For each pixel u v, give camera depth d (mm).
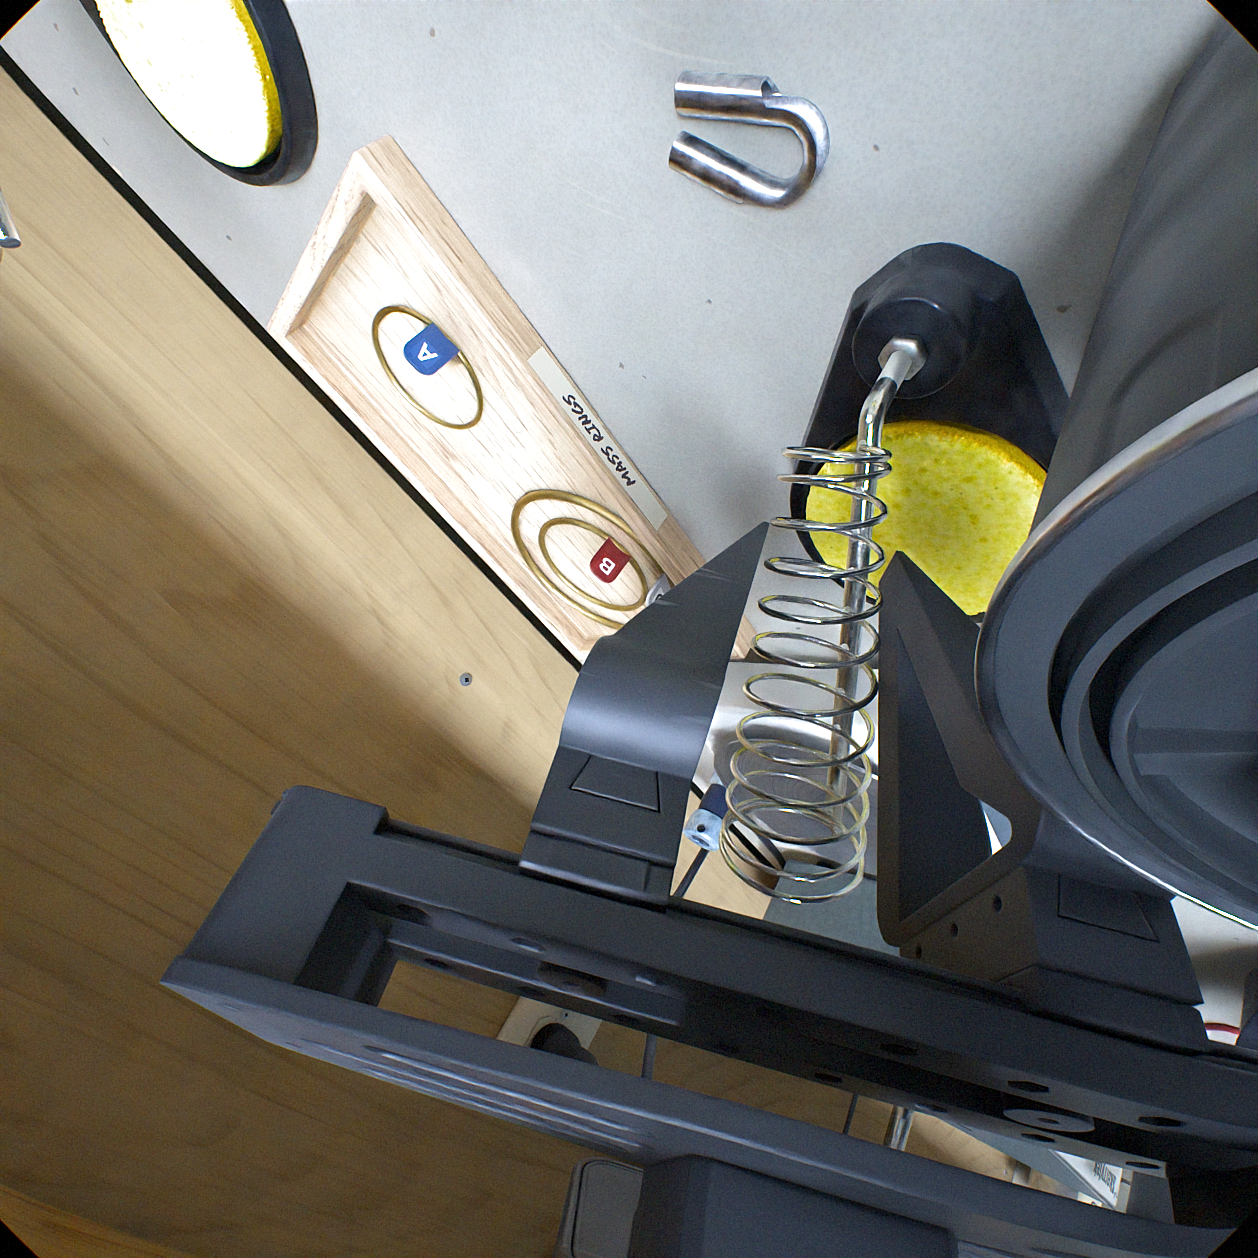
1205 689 54
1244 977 303
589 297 202
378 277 239
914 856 117
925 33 118
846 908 427
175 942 287
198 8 179
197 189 261
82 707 271
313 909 73
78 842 268
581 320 211
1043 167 124
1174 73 105
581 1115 68
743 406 204
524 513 314
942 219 138
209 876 297
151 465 290
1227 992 322
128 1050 275
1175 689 55
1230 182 56
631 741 86
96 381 278
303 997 64
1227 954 296
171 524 294
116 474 281
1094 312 137
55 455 269
